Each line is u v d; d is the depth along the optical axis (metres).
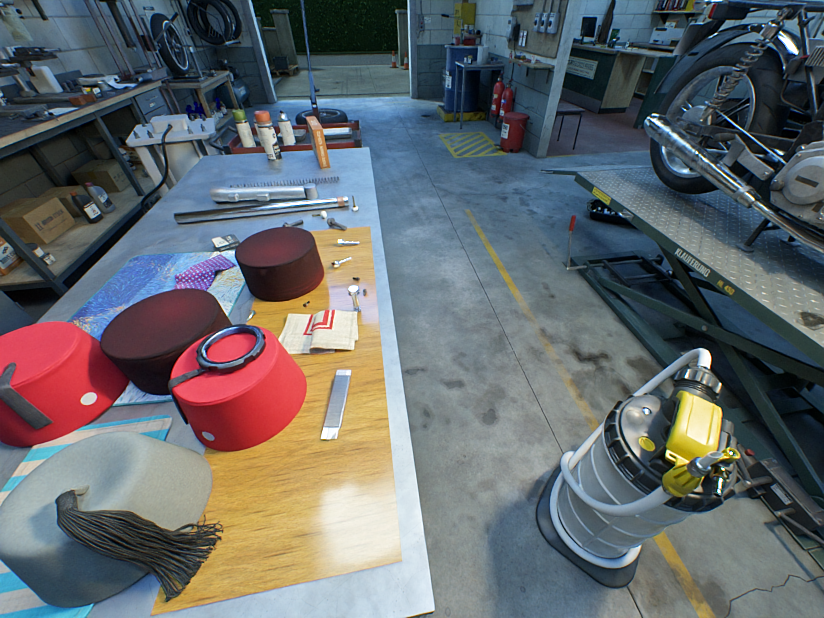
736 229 1.554
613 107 5.941
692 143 1.510
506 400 1.568
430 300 2.110
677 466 0.636
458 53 5.035
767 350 1.255
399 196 3.298
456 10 5.794
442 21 6.273
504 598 1.039
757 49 1.263
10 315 1.689
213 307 0.624
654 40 6.512
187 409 0.479
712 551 1.130
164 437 0.539
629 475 0.777
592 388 1.618
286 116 1.762
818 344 1.020
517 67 4.376
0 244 1.922
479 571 1.089
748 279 1.263
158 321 0.595
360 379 0.627
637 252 2.459
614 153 4.306
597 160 4.103
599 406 1.545
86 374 0.548
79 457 0.403
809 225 1.230
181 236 1.027
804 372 1.151
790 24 2.889
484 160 4.099
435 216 2.976
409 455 0.521
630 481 0.773
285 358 0.553
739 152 1.369
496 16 4.824
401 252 2.531
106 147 3.205
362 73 9.855
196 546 0.431
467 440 1.421
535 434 1.442
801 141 1.193
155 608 0.386
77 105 2.267
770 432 1.398
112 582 0.384
